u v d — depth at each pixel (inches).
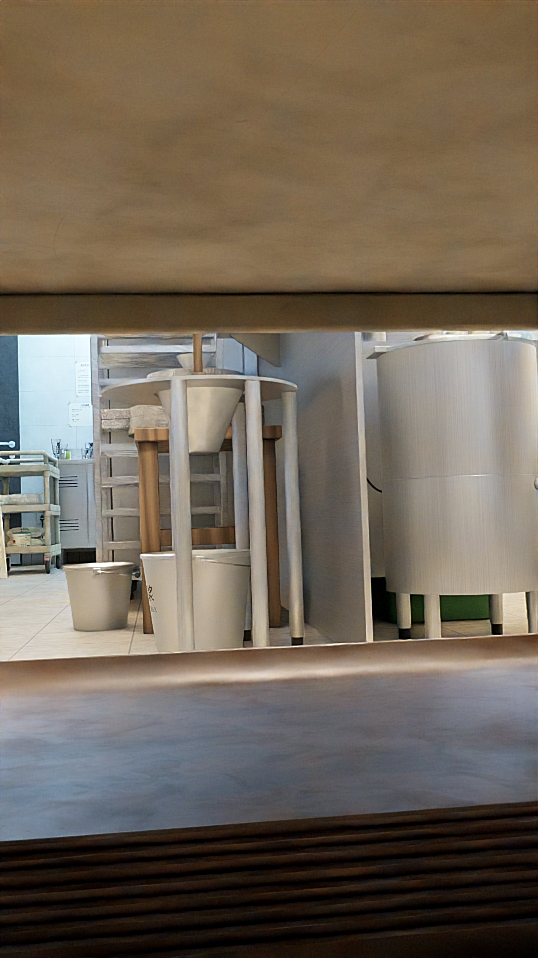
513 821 9.89
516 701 18.72
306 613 112.65
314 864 9.74
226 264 22.71
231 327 25.48
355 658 22.49
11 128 14.54
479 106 14.32
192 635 80.58
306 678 21.82
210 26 11.73
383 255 22.39
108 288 24.64
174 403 81.36
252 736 16.49
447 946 9.95
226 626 86.61
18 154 15.56
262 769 14.30
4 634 111.32
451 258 22.86
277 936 9.63
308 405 106.89
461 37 12.22
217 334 131.01
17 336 299.02
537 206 19.15
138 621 120.80
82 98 13.60
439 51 12.57
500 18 11.78
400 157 16.27
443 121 14.83
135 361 143.92
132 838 9.41
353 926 9.69
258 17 11.56
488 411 84.16
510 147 15.99
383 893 9.83
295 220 19.52
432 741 15.69
